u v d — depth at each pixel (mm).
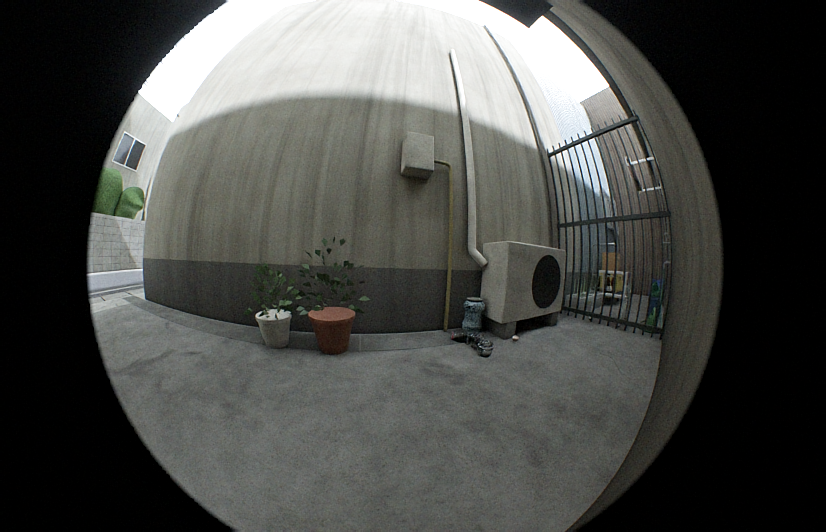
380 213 1149
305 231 1043
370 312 1153
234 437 200
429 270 1235
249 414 312
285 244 1014
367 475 233
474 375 694
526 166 1454
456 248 1281
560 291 1193
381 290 1165
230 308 911
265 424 305
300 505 99
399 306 1196
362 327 1143
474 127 1301
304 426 354
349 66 1007
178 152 622
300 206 1026
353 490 182
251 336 821
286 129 952
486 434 358
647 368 261
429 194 1221
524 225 1443
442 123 1229
